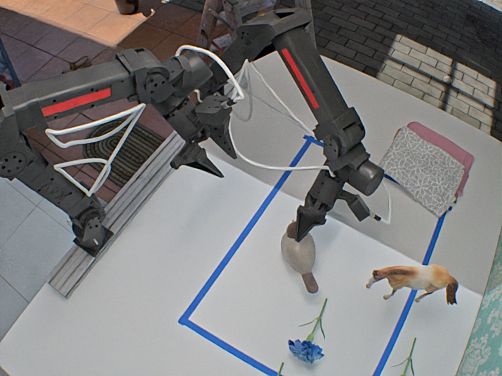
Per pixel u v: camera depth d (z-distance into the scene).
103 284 0.870
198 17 2.898
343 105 0.752
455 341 0.801
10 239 1.917
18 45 2.782
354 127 0.756
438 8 3.126
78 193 0.730
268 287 0.875
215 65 0.942
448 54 2.764
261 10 2.239
